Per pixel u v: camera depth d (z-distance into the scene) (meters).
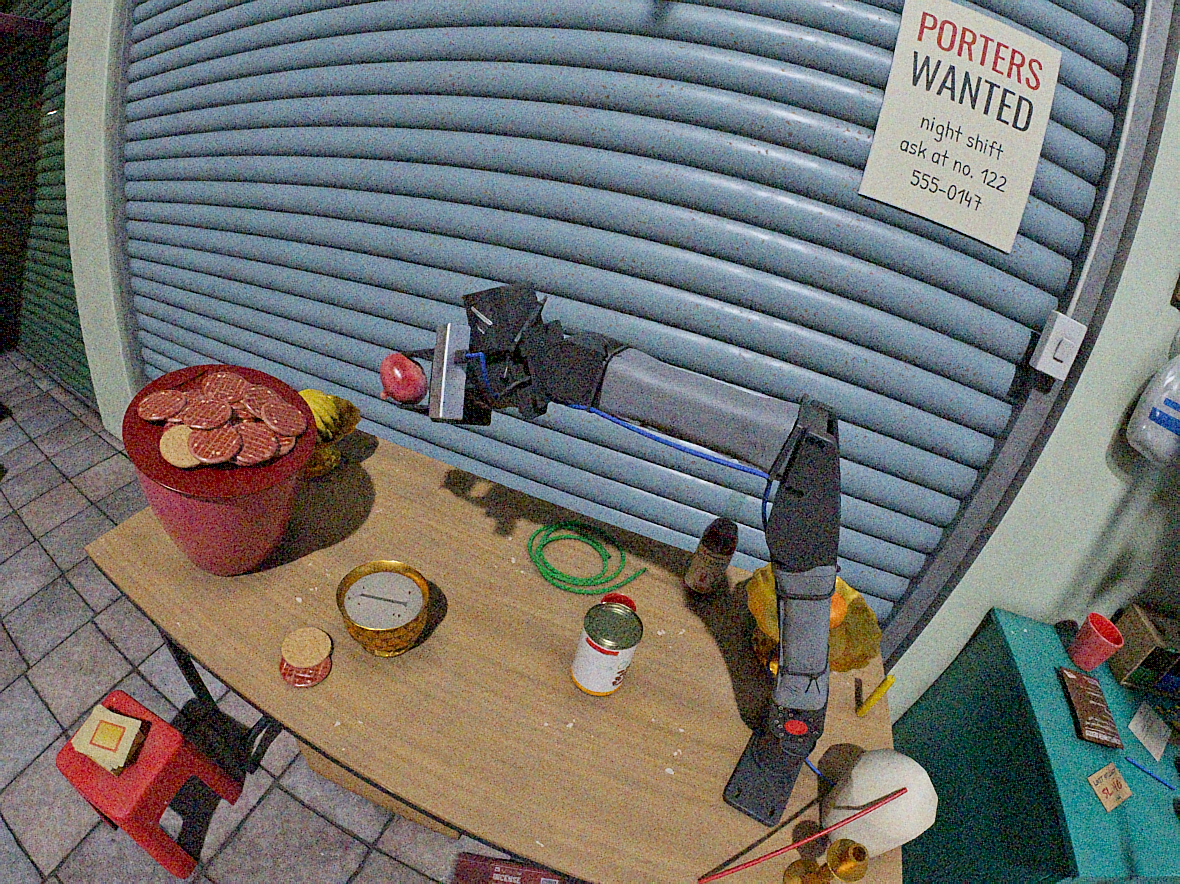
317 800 0.953
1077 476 0.713
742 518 1.071
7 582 1.056
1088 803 0.452
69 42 0.992
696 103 0.748
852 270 0.790
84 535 1.367
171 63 0.999
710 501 1.077
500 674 0.619
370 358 1.209
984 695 0.800
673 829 0.470
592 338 0.468
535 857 0.422
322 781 0.999
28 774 0.655
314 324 1.231
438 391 0.455
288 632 0.590
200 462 0.494
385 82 0.883
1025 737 0.629
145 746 0.687
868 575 1.029
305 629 0.592
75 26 0.952
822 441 0.360
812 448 0.362
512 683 0.611
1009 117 0.570
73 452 1.710
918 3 0.539
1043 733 0.582
